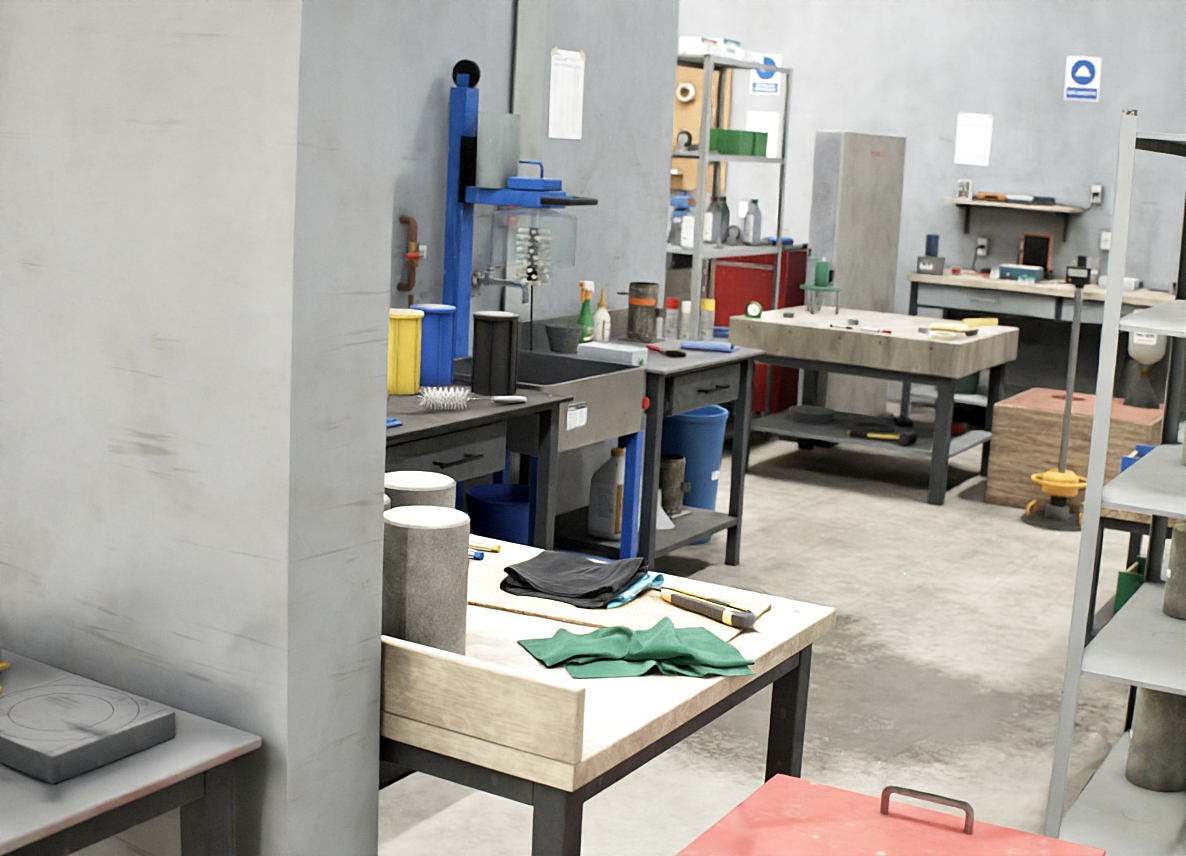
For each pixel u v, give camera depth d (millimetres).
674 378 5062
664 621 1999
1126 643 3199
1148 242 8713
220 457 1551
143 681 1652
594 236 5636
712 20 9916
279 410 1503
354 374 1573
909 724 4146
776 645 1999
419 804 3496
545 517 4251
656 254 6055
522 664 1875
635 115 5775
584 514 5564
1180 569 3375
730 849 1646
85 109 1593
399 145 4600
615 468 5213
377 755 1690
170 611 1616
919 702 4320
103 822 1400
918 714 4225
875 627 5007
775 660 2001
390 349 4090
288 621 1533
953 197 9268
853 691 4389
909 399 8873
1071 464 6688
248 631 1561
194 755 1489
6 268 1686
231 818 1553
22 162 1653
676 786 3677
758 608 2136
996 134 9084
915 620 5102
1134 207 8729
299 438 1513
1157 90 8575
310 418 1523
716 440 5880
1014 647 4855
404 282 4712
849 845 1667
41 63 1620
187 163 1526
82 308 1629
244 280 1506
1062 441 6524
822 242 7939
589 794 1659
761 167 9875
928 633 4966
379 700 1681
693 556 5775
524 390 4283
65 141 1614
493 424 3963
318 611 1572
